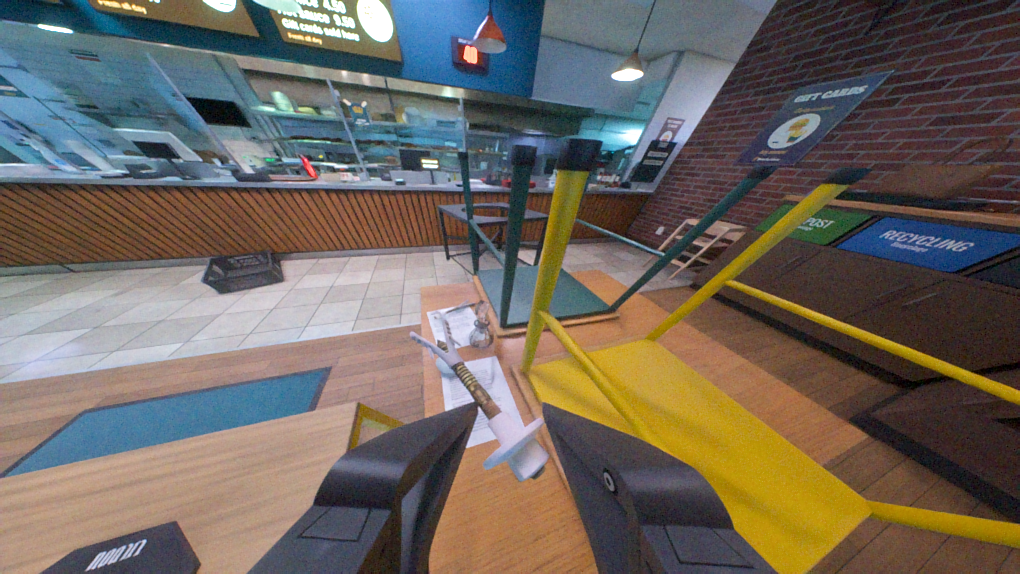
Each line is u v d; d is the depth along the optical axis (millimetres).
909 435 879
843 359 1347
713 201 2148
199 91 2580
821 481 275
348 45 2071
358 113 1613
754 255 307
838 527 239
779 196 1742
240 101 2719
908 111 1231
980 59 1056
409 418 919
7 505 271
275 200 1728
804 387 1161
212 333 1273
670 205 2534
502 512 256
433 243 2433
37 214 1438
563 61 3102
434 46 2253
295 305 1541
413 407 960
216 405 918
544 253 190
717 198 2114
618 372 405
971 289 955
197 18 1772
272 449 335
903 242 1074
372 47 2117
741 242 1639
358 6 1921
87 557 236
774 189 1759
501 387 396
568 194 145
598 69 3276
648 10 2291
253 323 1363
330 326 1376
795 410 388
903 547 667
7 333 1195
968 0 1055
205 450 330
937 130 1173
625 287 755
